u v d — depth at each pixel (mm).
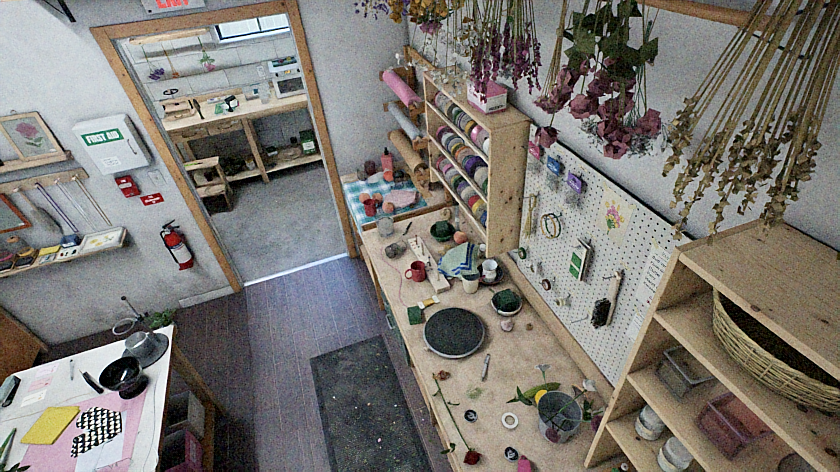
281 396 2910
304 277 3786
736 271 819
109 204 2913
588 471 1585
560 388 1842
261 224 4445
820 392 754
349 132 3198
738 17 685
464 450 1678
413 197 2939
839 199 821
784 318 732
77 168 2711
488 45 802
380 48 2909
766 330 922
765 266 823
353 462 2534
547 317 2065
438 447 2564
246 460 2600
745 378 852
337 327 3327
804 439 763
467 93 1875
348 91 3011
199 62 4294
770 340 903
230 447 2670
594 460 1558
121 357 2012
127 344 2146
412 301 2293
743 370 865
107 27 2342
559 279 1829
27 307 3163
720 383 1125
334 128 3139
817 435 767
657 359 1177
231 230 4409
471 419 1765
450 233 2691
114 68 2458
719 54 949
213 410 2665
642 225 1266
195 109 4643
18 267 2800
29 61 2337
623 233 1355
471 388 1877
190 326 3458
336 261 3912
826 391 736
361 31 2802
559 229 1651
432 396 1864
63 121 2544
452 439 1714
